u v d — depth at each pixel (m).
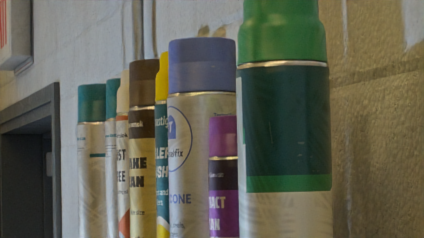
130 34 1.767
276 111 0.769
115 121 1.377
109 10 1.916
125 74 1.277
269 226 0.767
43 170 3.302
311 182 0.770
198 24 1.422
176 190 1.012
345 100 1.001
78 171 1.459
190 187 1.003
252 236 0.775
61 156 2.357
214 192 0.940
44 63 2.557
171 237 1.021
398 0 0.902
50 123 2.796
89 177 1.442
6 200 3.274
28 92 2.790
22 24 2.700
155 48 1.623
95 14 2.025
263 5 0.782
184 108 1.008
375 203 0.945
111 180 1.379
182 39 1.015
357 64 0.977
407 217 0.890
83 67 2.126
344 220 1.005
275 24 0.774
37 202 3.300
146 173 1.170
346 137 1.000
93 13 2.038
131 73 1.193
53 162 2.378
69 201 2.274
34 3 2.690
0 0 2.860
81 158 1.452
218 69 1.011
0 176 3.296
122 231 1.266
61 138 2.356
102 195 1.438
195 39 1.010
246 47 0.785
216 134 0.943
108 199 1.385
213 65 1.009
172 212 1.018
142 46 1.630
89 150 1.443
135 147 1.179
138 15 1.629
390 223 0.919
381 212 0.934
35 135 3.309
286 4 0.778
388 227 0.922
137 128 1.178
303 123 0.770
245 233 0.782
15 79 3.021
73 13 2.220
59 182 2.359
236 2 1.282
